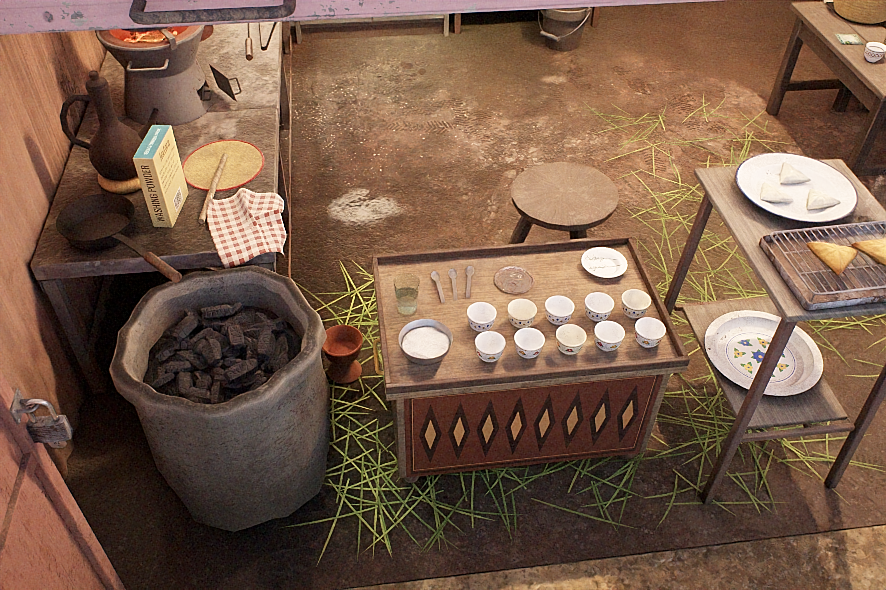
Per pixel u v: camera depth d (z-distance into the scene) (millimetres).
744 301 1964
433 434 1705
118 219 1846
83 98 1774
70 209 1817
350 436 1948
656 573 1700
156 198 1771
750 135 2936
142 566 1700
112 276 2335
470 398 1635
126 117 2168
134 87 2091
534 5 802
